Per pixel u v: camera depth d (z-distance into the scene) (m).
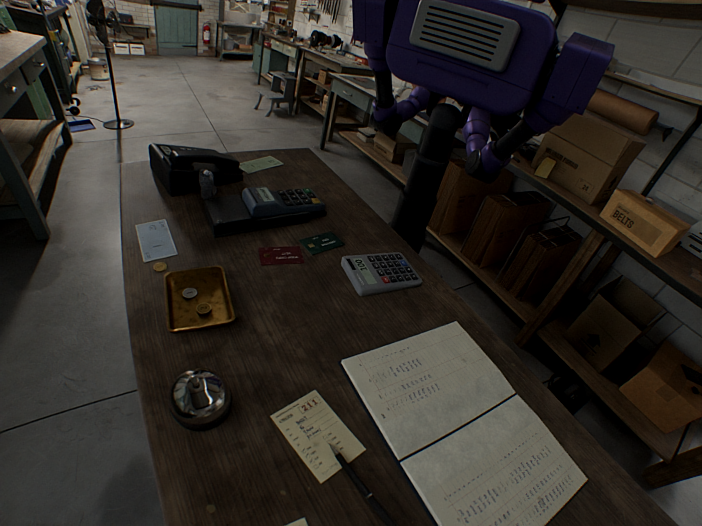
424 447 0.435
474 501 0.377
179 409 0.370
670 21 1.490
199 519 0.311
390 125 1.498
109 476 0.975
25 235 1.696
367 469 0.400
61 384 1.154
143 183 0.775
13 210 1.541
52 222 1.831
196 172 0.762
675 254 1.356
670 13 1.404
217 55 6.964
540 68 0.849
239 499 0.338
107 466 0.995
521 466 0.424
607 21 1.701
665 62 1.539
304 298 0.607
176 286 0.555
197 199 0.770
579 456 0.461
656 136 1.649
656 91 1.425
